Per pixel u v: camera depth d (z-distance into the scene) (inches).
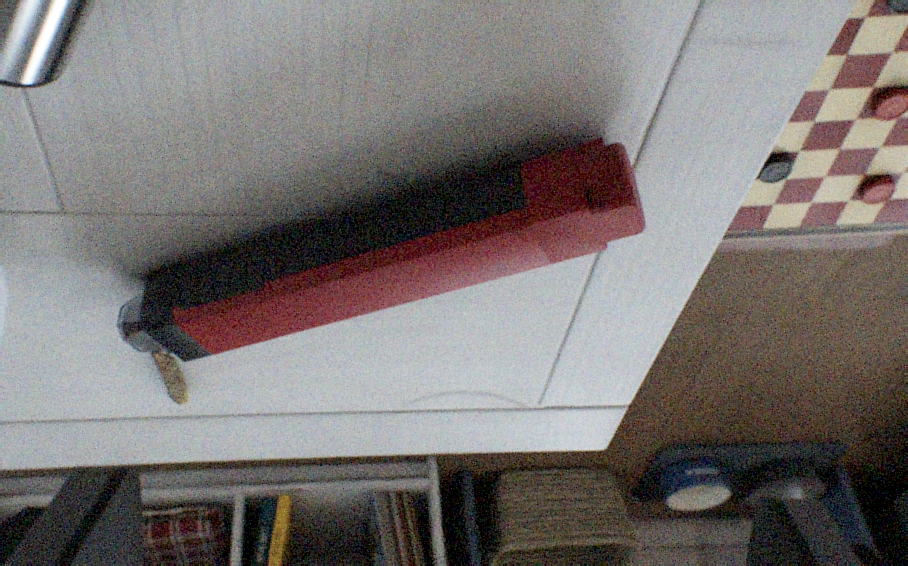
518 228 9.33
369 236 9.86
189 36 8.41
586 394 14.30
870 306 68.88
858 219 35.49
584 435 15.39
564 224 9.32
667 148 10.10
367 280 9.90
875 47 28.81
